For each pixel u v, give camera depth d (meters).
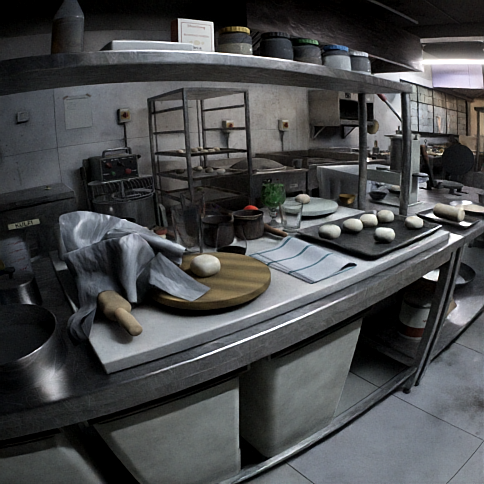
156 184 2.756
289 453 0.906
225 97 3.087
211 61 0.627
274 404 0.827
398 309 1.744
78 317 0.572
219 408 0.705
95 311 0.587
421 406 1.233
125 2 2.245
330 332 0.825
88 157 2.587
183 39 0.700
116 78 0.675
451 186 1.717
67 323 0.577
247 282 0.667
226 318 0.607
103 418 0.538
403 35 3.019
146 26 2.440
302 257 0.849
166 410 0.619
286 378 0.803
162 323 0.594
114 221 0.782
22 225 1.844
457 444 0.963
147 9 2.375
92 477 0.580
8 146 2.188
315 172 3.001
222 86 3.032
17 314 0.590
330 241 0.918
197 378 0.578
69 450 0.525
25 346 0.527
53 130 2.355
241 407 0.969
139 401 0.522
